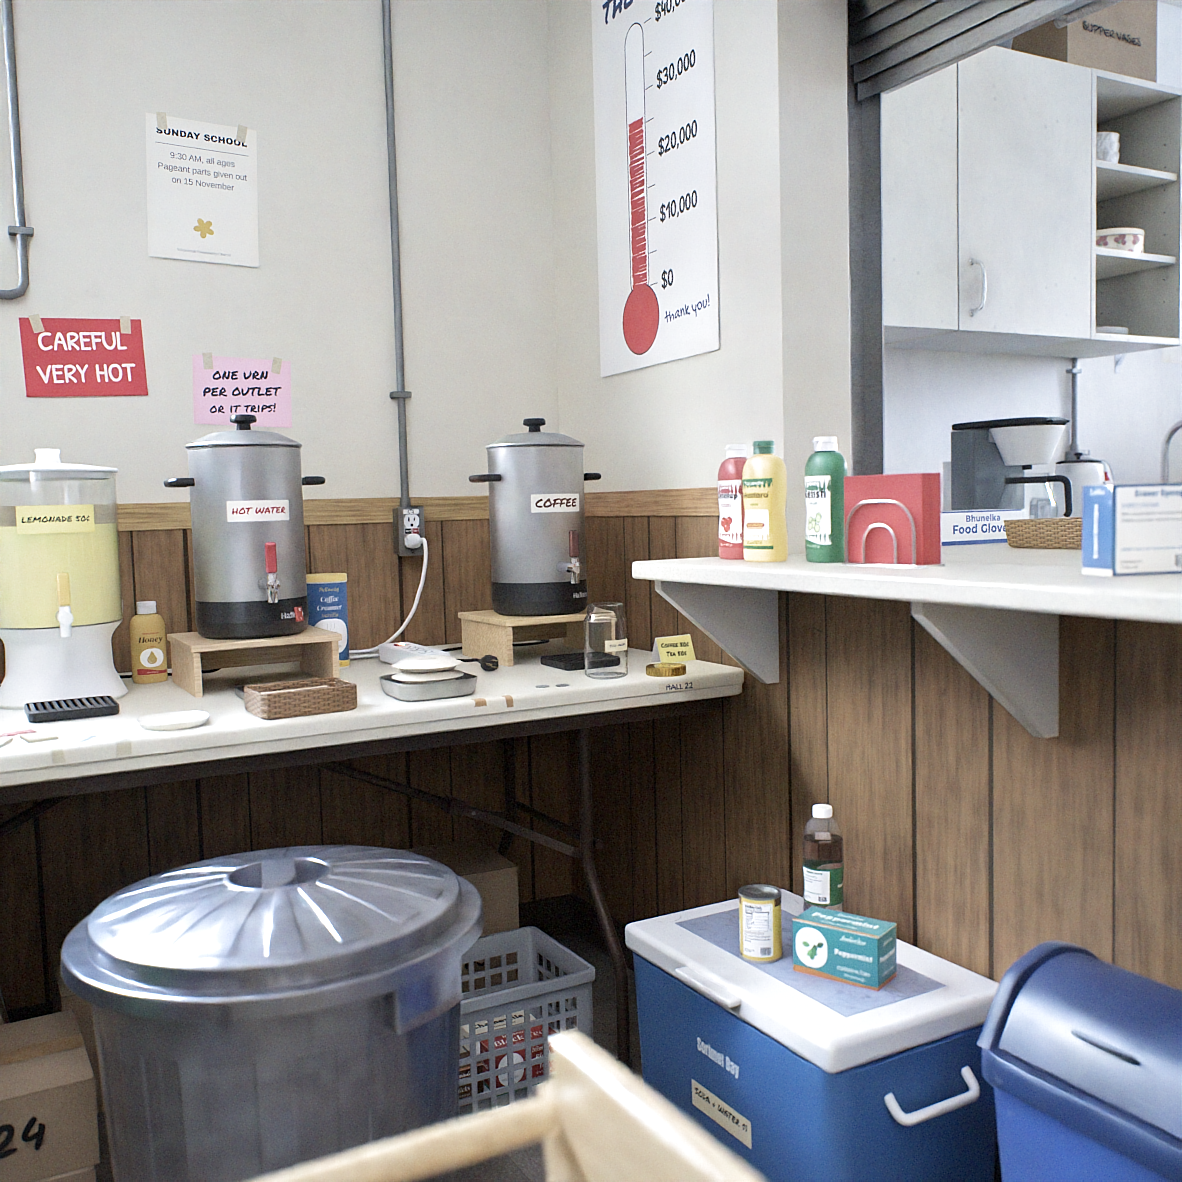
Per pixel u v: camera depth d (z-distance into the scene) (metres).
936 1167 1.593
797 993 1.638
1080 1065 1.278
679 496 2.335
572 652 2.439
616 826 2.647
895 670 1.833
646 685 2.017
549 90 2.724
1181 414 3.906
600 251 2.554
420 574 2.629
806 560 1.846
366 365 2.546
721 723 2.259
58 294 2.245
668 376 2.354
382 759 2.607
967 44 1.913
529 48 2.695
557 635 2.527
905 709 1.819
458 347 2.647
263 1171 1.258
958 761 1.729
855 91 2.147
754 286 2.092
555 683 2.021
